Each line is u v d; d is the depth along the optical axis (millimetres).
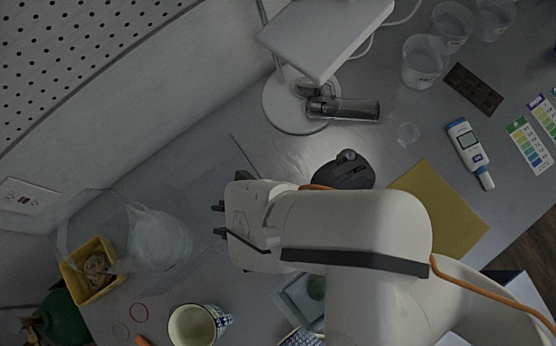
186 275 730
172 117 733
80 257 753
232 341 687
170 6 481
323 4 434
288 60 424
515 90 732
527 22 767
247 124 791
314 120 753
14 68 395
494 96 728
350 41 417
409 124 746
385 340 236
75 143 607
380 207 244
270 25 436
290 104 764
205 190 768
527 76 736
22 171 568
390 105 760
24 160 551
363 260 233
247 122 792
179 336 611
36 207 668
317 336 650
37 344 752
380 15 422
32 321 776
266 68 788
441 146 726
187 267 734
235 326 694
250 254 388
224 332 693
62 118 538
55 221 767
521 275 676
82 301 716
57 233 791
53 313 841
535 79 732
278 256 334
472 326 288
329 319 270
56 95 480
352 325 248
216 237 741
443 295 275
